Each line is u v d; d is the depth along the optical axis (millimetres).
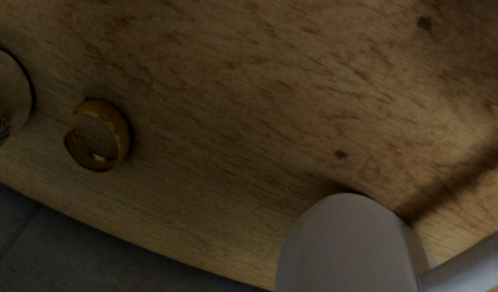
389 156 194
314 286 129
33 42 184
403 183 206
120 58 182
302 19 153
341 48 158
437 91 162
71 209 296
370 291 146
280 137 199
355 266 154
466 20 135
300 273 130
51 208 319
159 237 293
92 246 306
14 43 186
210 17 160
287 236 163
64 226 309
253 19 157
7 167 277
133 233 298
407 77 161
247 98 186
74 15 168
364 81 167
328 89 174
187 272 325
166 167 232
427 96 165
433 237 235
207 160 221
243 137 204
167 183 243
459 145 180
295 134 196
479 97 158
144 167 236
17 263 256
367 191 215
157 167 234
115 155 234
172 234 286
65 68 193
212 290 318
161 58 179
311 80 172
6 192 307
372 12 144
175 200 254
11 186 297
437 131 177
